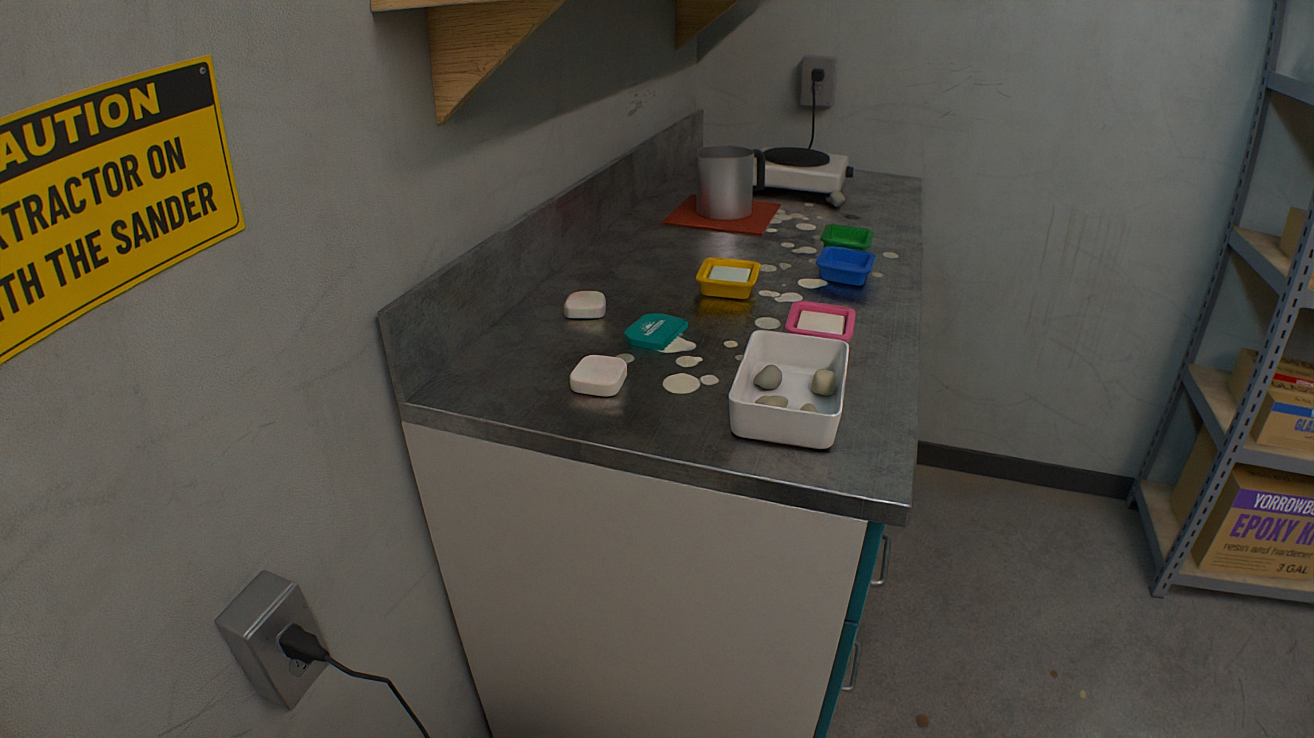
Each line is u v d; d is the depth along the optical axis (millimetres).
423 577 970
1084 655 1501
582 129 1222
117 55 413
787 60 1705
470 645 1067
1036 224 1699
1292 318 1182
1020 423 1992
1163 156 1493
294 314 664
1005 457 2050
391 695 920
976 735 1349
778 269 1171
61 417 428
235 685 632
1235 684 1358
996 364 1929
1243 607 1561
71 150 396
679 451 747
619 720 1039
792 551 745
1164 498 1828
